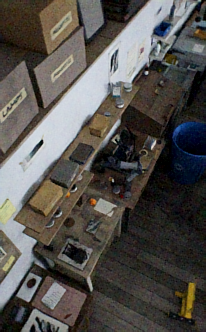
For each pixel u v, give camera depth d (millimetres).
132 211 3674
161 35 3610
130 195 3119
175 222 3791
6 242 2209
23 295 2689
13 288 2692
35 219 2190
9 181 1955
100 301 3224
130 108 3527
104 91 2916
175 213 3869
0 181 1860
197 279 3356
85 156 2495
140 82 3720
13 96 1223
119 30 1938
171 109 3625
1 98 1155
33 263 2913
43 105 1459
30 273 2809
